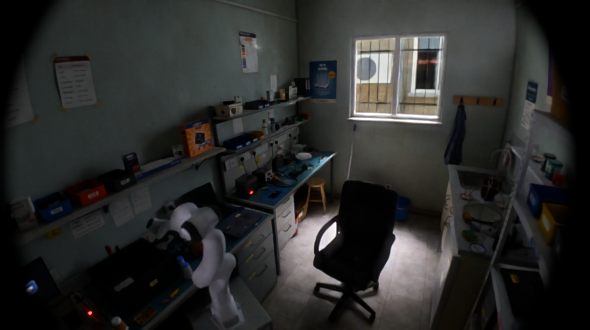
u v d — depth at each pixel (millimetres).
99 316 1253
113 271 1507
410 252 2847
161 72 1857
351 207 2297
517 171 2190
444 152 3171
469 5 2502
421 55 4464
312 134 4021
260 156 3106
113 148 1616
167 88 1924
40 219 1157
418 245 2948
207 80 2271
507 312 994
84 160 1458
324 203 3753
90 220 1522
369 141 3615
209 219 1191
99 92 1485
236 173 2741
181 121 2084
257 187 2616
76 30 1294
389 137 3459
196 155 2057
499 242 1252
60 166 1337
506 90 2602
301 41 3606
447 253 1831
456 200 2131
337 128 3785
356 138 3693
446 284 1690
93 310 1245
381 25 3038
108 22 1452
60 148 1326
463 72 2773
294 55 3616
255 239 2067
